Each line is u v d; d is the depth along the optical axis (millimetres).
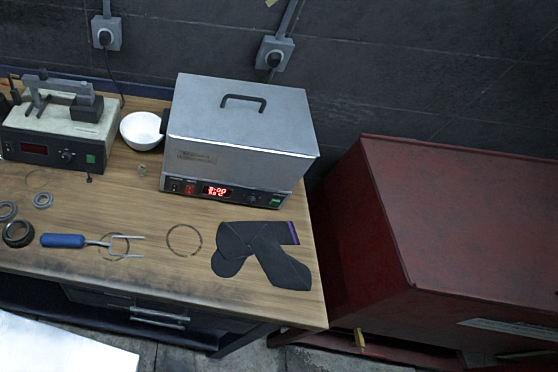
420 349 1294
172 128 663
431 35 791
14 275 1387
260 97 739
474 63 827
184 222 784
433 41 801
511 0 706
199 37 900
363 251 858
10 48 1043
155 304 842
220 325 900
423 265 710
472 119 957
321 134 1105
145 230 766
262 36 867
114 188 841
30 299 1327
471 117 952
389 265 755
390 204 812
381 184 852
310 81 950
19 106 881
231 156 672
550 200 839
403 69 872
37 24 956
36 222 769
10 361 716
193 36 901
